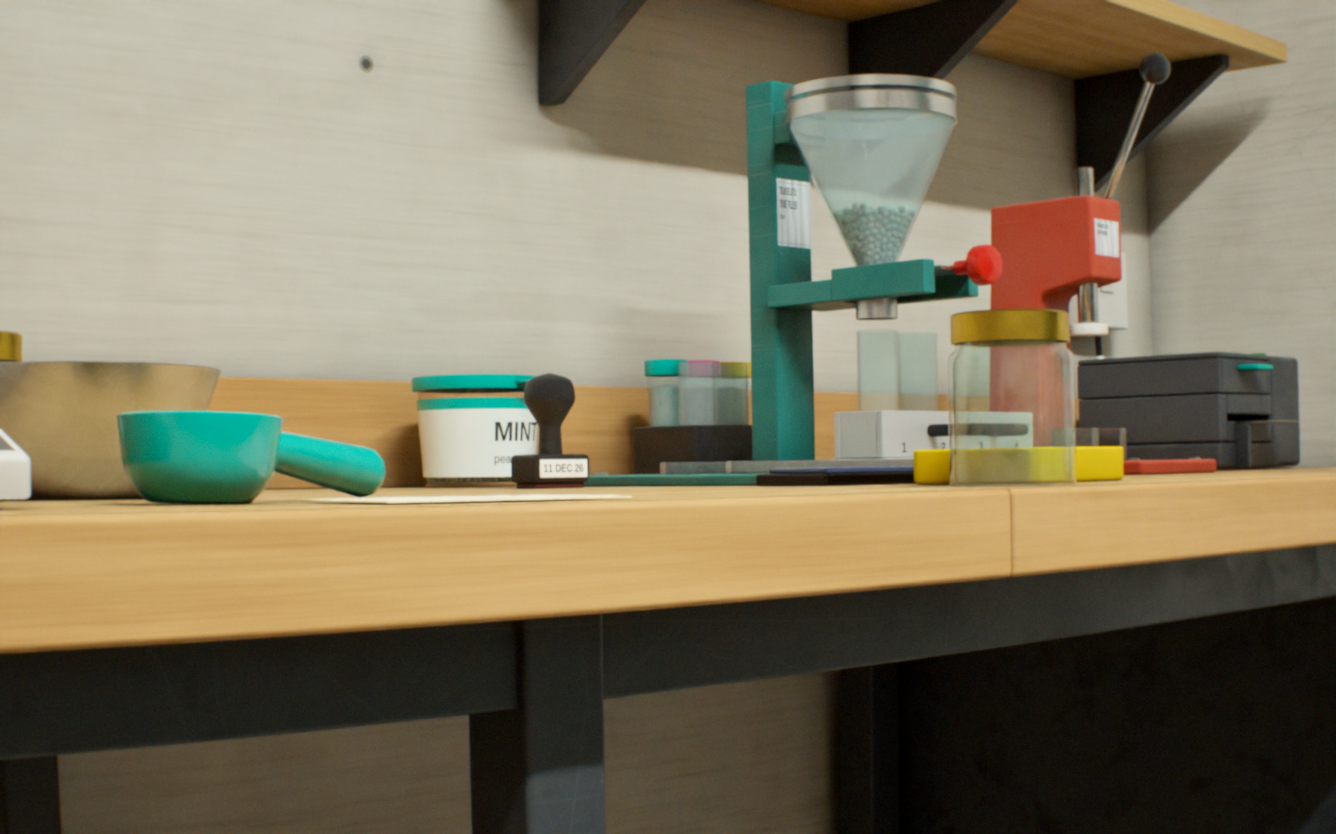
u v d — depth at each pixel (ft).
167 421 2.126
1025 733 5.188
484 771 2.352
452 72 4.718
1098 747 4.997
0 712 1.833
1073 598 3.105
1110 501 2.876
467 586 2.031
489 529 2.054
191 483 2.139
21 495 1.913
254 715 2.043
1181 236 6.784
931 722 5.451
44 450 2.528
